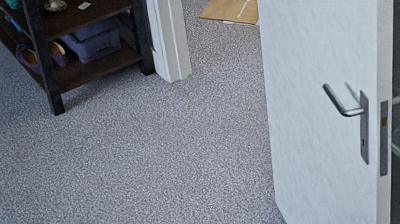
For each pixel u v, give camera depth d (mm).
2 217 3575
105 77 4205
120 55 4135
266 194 3594
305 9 2531
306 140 2884
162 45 4040
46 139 3906
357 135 2401
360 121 2325
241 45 4335
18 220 3559
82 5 3961
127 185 3672
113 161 3781
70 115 4016
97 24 4132
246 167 3713
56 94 3958
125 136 3893
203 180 3670
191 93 4086
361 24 2155
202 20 4505
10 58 4354
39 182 3711
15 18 3923
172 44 4045
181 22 4015
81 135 3913
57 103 3984
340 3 2253
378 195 2393
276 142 3268
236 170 3703
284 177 3296
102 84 4168
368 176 2406
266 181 3647
